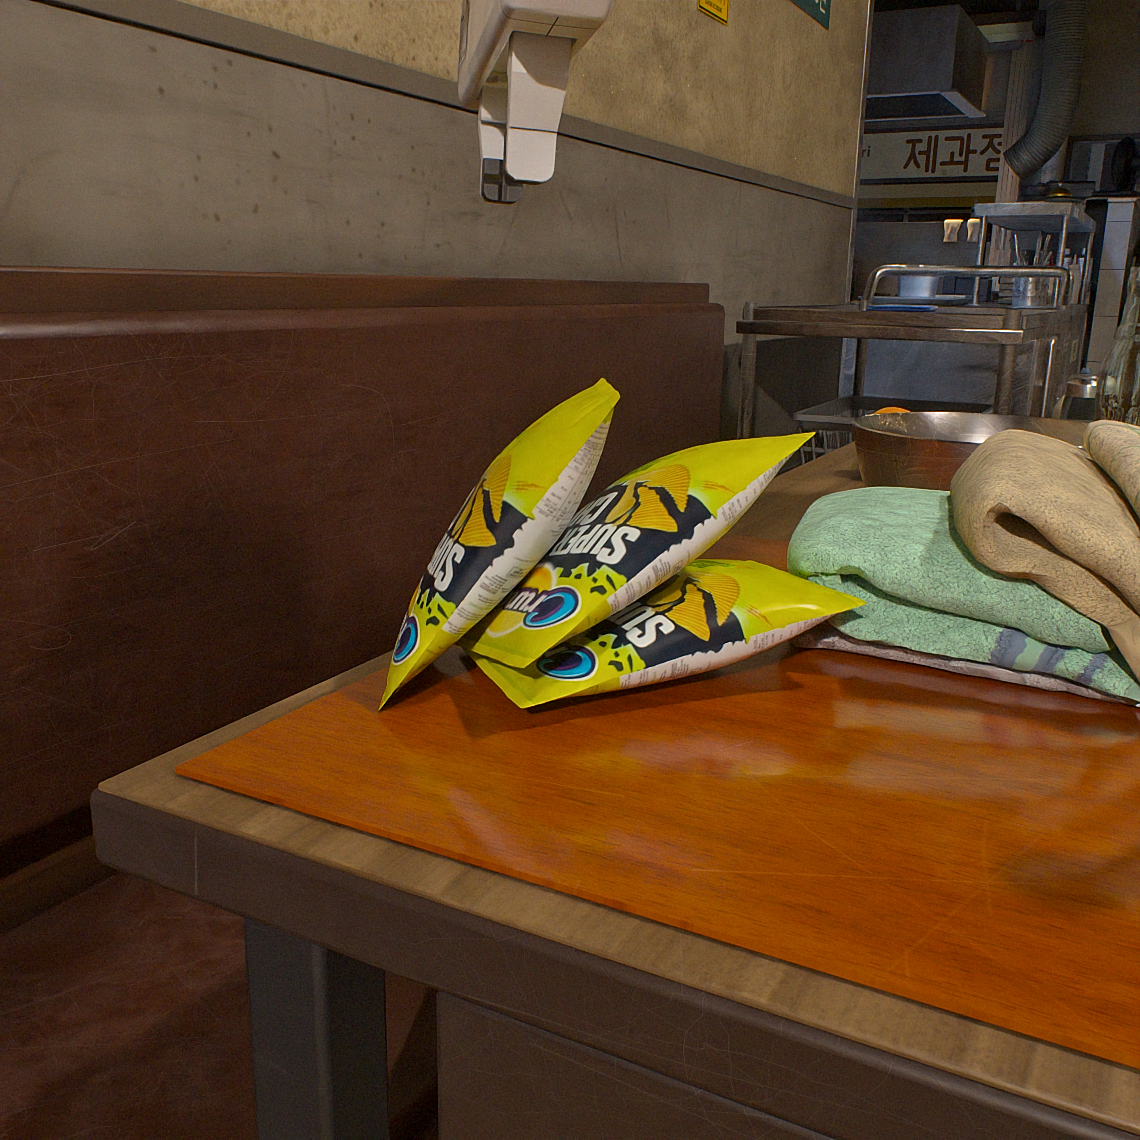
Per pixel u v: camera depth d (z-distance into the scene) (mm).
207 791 385
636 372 1483
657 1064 294
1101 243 5649
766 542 763
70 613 748
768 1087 278
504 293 1236
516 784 388
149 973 721
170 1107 605
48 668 739
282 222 995
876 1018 272
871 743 429
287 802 372
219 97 913
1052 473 482
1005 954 294
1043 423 878
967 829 362
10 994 698
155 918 783
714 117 1829
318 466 948
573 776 395
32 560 717
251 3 933
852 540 504
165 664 829
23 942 752
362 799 374
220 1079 627
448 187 1207
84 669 765
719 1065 284
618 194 1560
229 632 883
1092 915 313
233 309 887
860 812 372
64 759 761
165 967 728
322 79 1014
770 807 374
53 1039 657
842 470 1091
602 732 434
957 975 284
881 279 6998
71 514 738
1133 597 443
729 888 323
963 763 412
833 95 2377
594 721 445
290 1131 431
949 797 384
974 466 544
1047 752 423
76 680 760
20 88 760
